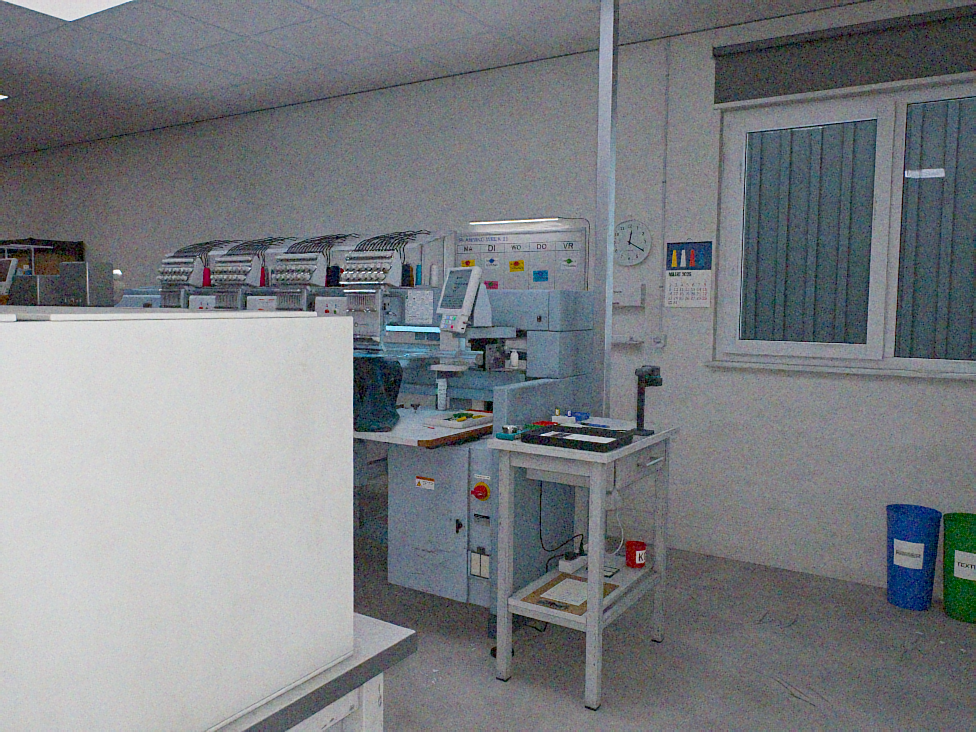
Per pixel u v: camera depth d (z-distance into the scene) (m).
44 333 0.622
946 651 2.960
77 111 5.788
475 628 3.118
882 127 3.556
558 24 3.860
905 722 2.452
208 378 0.757
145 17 3.829
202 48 4.290
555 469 2.535
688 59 3.989
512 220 4.524
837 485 3.715
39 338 0.619
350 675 0.922
